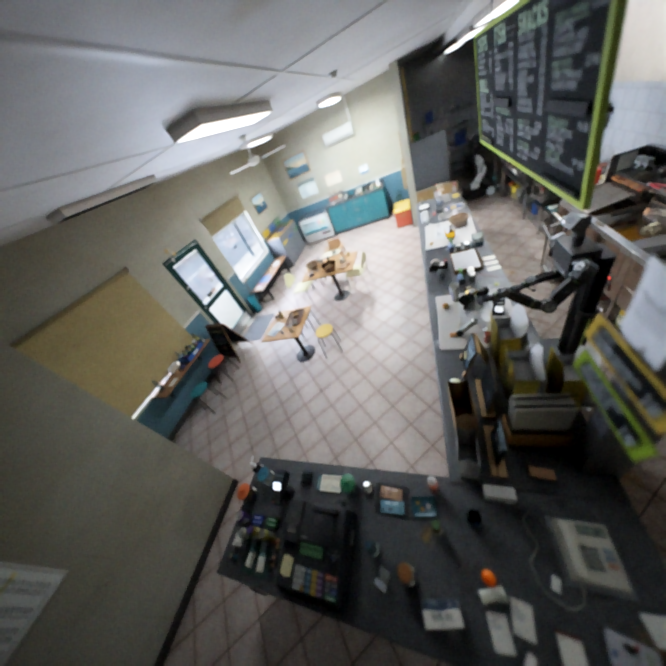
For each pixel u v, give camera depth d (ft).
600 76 3.034
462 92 21.386
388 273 16.950
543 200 13.161
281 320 13.040
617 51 2.839
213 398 14.297
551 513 4.143
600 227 8.422
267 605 6.830
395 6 5.028
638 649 3.019
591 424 3.810
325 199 25.820
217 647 6.597
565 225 5.456
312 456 9.469
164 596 7.015
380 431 9.173
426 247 11.861
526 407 4.356
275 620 6.551
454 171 25.314
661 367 2.552
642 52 5.572
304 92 9.492
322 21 3.922
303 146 22.997
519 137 5.721
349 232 25.608
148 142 5.505
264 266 22.527
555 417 4.260
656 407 2.535
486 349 6.800
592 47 3.109
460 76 20.778
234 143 14.242
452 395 5.806
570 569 3.599
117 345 11.353
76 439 5.783
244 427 11.815
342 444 9.364
